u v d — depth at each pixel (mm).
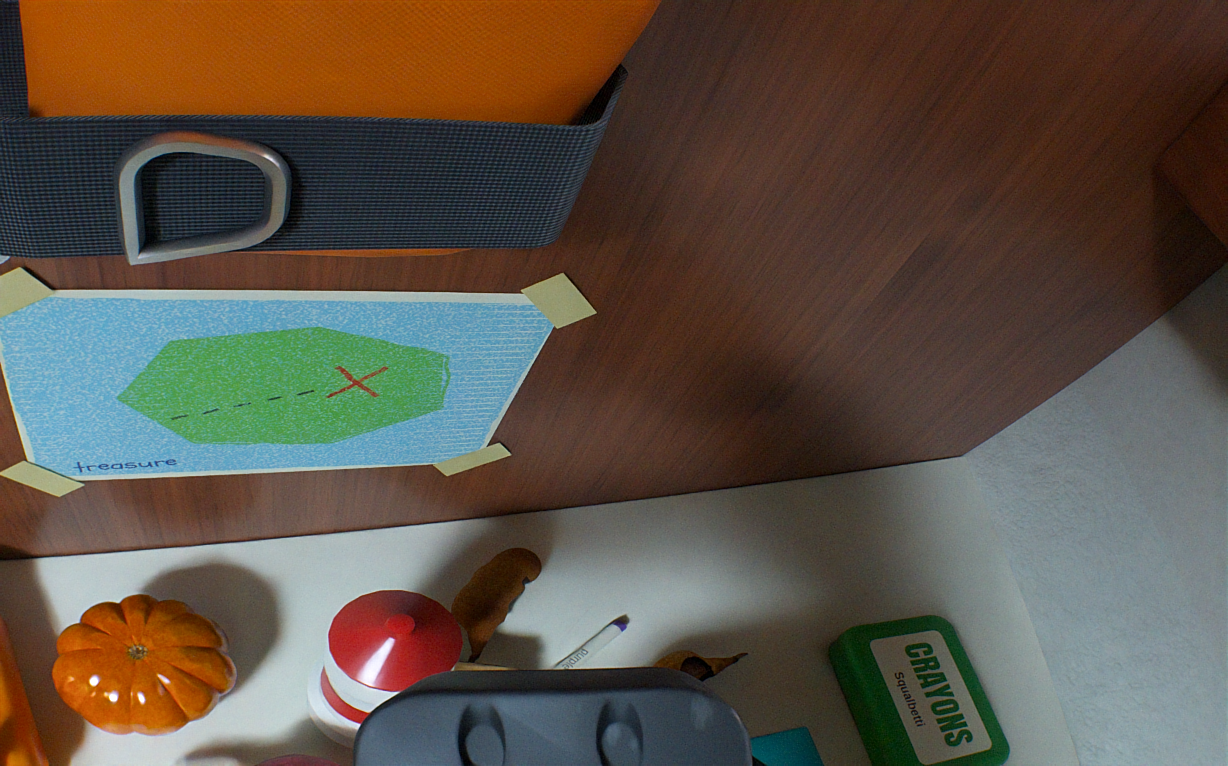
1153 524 519
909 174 350
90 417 338
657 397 456
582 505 552
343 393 375
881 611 546
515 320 363
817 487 613
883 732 449
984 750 451
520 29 155
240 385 349
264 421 376
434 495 485
